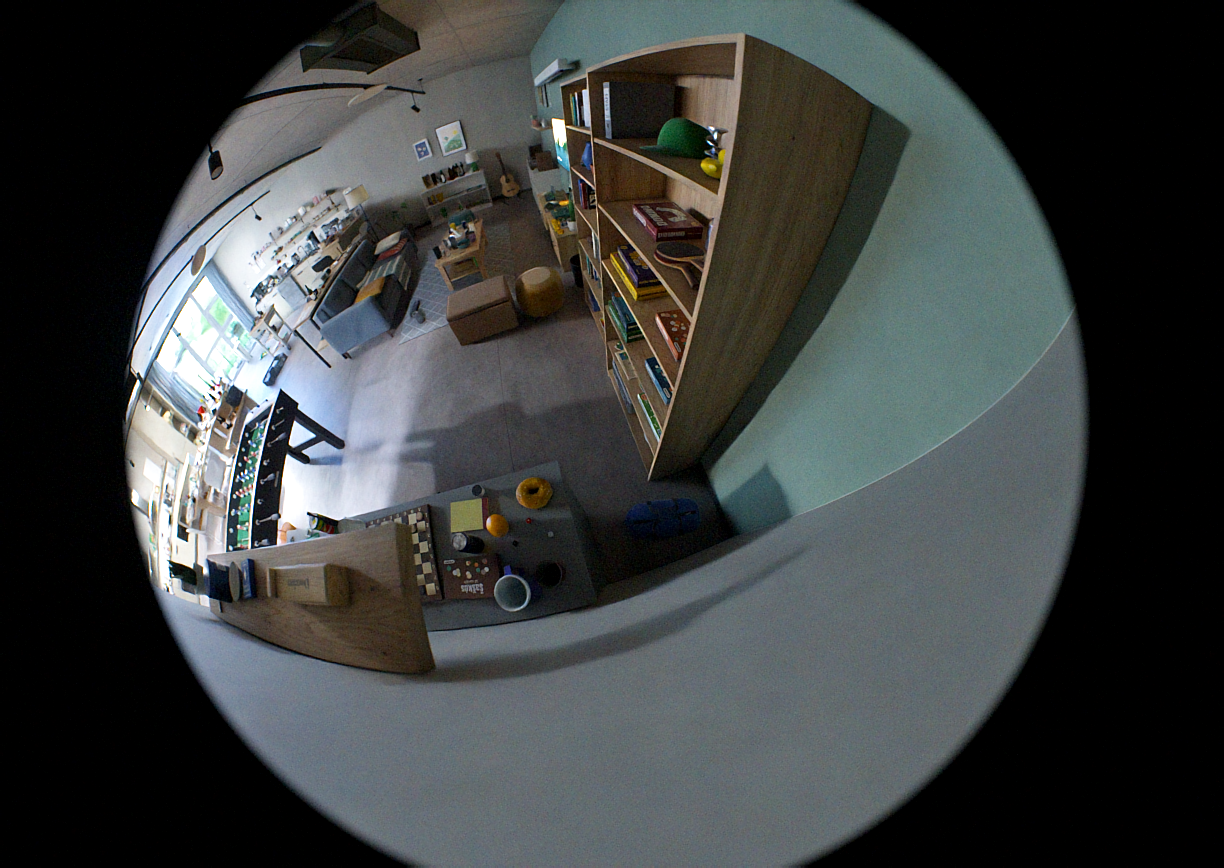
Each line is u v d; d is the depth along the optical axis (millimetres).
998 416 140
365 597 270
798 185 352
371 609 262
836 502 646
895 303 374
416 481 1870
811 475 807
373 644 236
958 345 247
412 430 2084
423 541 816
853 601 129
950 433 300
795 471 891
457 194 4079
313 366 2673
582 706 140
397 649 239
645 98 603
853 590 144
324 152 1911
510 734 105
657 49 246
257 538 793
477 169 3789
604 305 1606
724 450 1425
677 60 312
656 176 993
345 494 1812
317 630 226
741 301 616
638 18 405
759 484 1156
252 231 1877
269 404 1224
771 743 52
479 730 108
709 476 1709
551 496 902
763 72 163
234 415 1851
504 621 712
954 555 74
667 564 1491
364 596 270
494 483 928
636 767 64
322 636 223
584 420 2055
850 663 72
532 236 3508
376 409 2215
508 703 156
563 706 144
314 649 206
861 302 465
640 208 906
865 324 475
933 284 263
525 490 874
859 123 198
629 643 276
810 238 472
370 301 2188
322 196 2574
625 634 323
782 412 897
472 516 866
